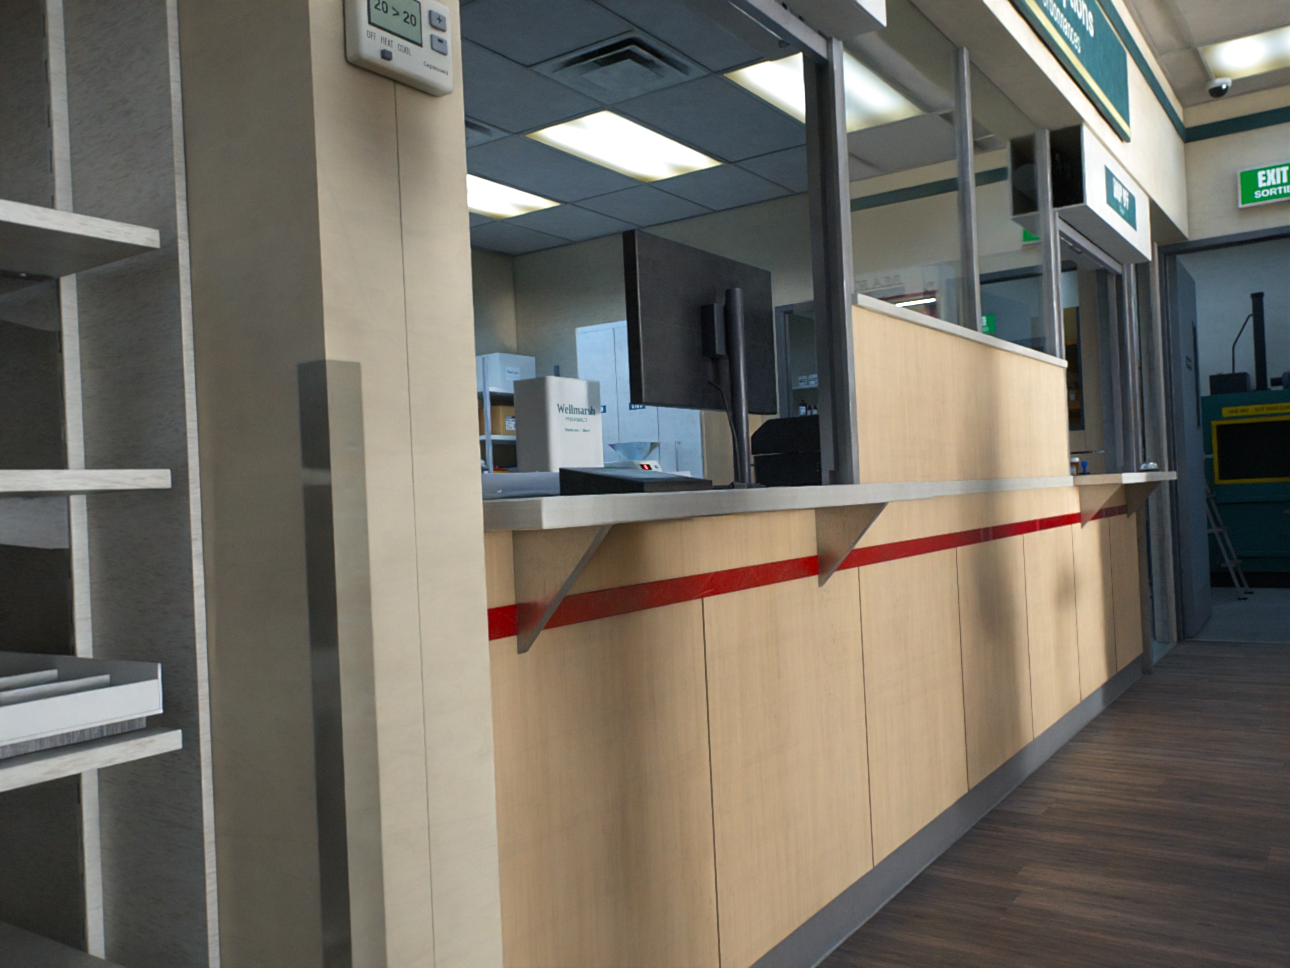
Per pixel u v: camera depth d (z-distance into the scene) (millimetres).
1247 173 5535
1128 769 3315
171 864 1119
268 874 1048
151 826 1138
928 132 5939
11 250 1056
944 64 3179
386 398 1043
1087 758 3465
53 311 1186
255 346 1043
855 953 2096
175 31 1097
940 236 6490
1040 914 2244
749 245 7231
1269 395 8157
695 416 6599
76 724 998
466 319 1140
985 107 3560
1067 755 3514
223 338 1072
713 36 4564
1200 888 2347
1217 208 5654
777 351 7115
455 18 1146
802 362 10979
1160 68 5152
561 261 8149
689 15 4354
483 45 4547
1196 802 2956
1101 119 3960
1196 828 2741
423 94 1102
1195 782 3146
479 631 1136
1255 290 8694
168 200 1097
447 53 1095
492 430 7736
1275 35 4844
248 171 1043
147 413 1127
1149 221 5282
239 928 1076
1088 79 3653
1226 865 2477
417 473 1072
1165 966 1985
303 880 1018
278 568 1030
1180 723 3892
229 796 1082
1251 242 5603
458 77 1146
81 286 1195
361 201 1028
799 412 11010
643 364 1947
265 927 1052
